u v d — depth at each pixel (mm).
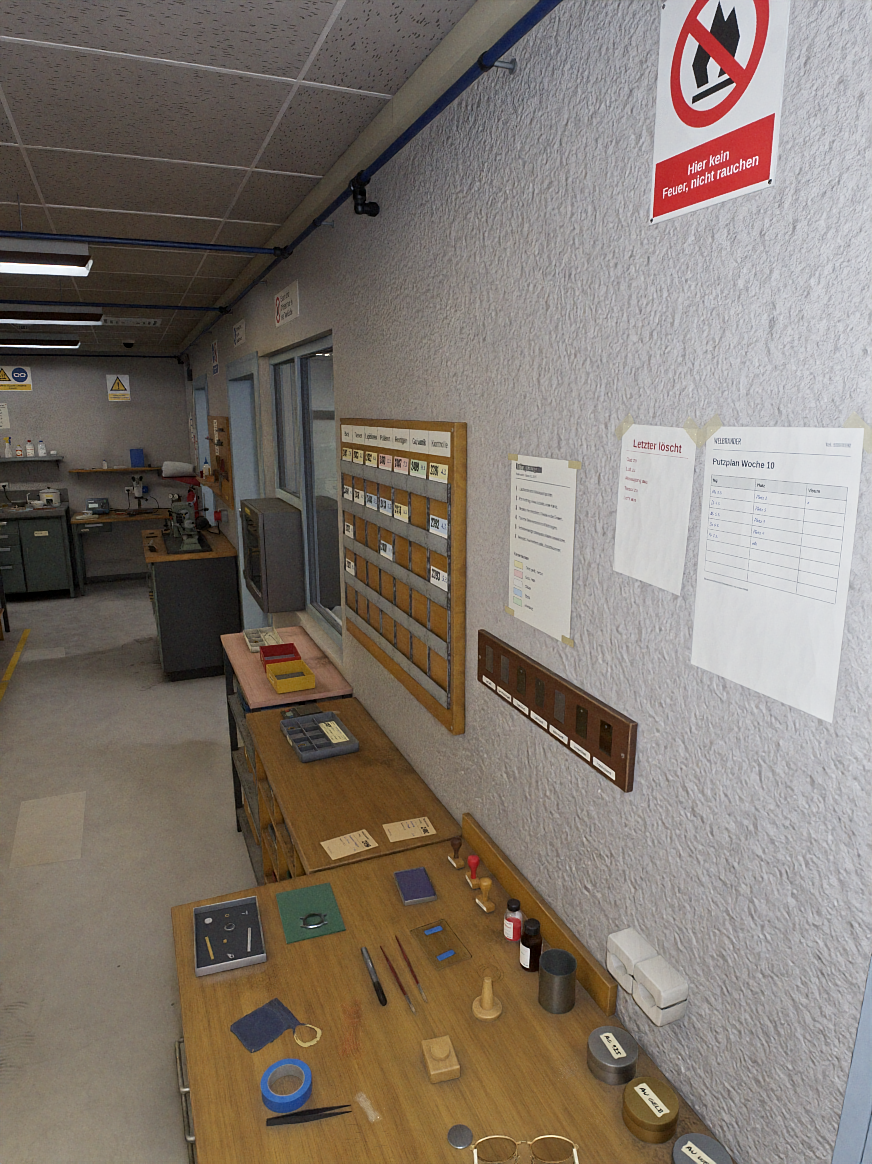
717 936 931
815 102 691
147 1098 1981
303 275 2616
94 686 4990
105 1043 2157
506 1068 1067
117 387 7672
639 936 1084
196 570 4965
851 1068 741
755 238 775
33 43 1325
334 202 1980
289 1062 1055
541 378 1201
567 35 1043
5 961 2478
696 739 936
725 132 794
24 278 3737
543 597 1256
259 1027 1137
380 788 1872
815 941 787
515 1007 1179
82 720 4441
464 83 1232
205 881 2922
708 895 941
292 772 1954
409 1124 981
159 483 8044
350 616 2305
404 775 1938
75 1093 1991
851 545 704
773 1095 862
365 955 1280
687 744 953
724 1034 934
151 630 6260
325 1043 1110
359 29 1301
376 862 1564
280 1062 1055
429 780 1882
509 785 1453
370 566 2082
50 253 2869
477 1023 1148
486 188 1311
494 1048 1101
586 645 1152
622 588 1052
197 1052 1092
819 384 721
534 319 1203
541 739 1315
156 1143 1855
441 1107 1006
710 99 808
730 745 881
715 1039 951
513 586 1353
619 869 1124
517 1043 1110
